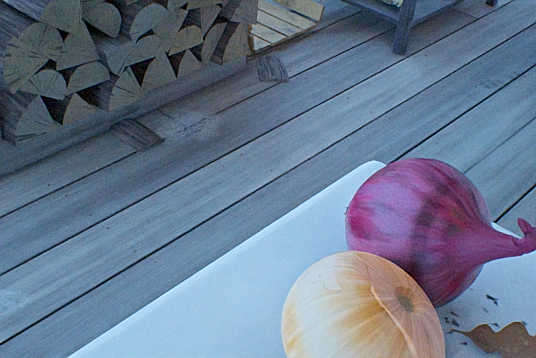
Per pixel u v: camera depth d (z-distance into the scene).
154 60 1.805
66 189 1.651
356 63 2.252
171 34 1.812
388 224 0.378
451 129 2.001
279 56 2.242
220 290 0.413
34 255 1.480
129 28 1.670
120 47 1.668
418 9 2.352
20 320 1.345
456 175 0.393
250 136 1.885
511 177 1.847
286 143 1.876
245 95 2.043
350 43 2.356
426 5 2.383
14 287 1.407
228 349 0.381
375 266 0.351
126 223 1.580
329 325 0.316
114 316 1.372
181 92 1.994
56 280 1.431
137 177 1.709
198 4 1.833
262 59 2.190
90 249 1.507
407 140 1.937
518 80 2.261
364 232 0.388
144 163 1.754
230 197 1.682
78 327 1.344
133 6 1.677
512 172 1.865
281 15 2.407
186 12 1.815
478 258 0.377
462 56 2.356
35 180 1.667
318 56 2.266
